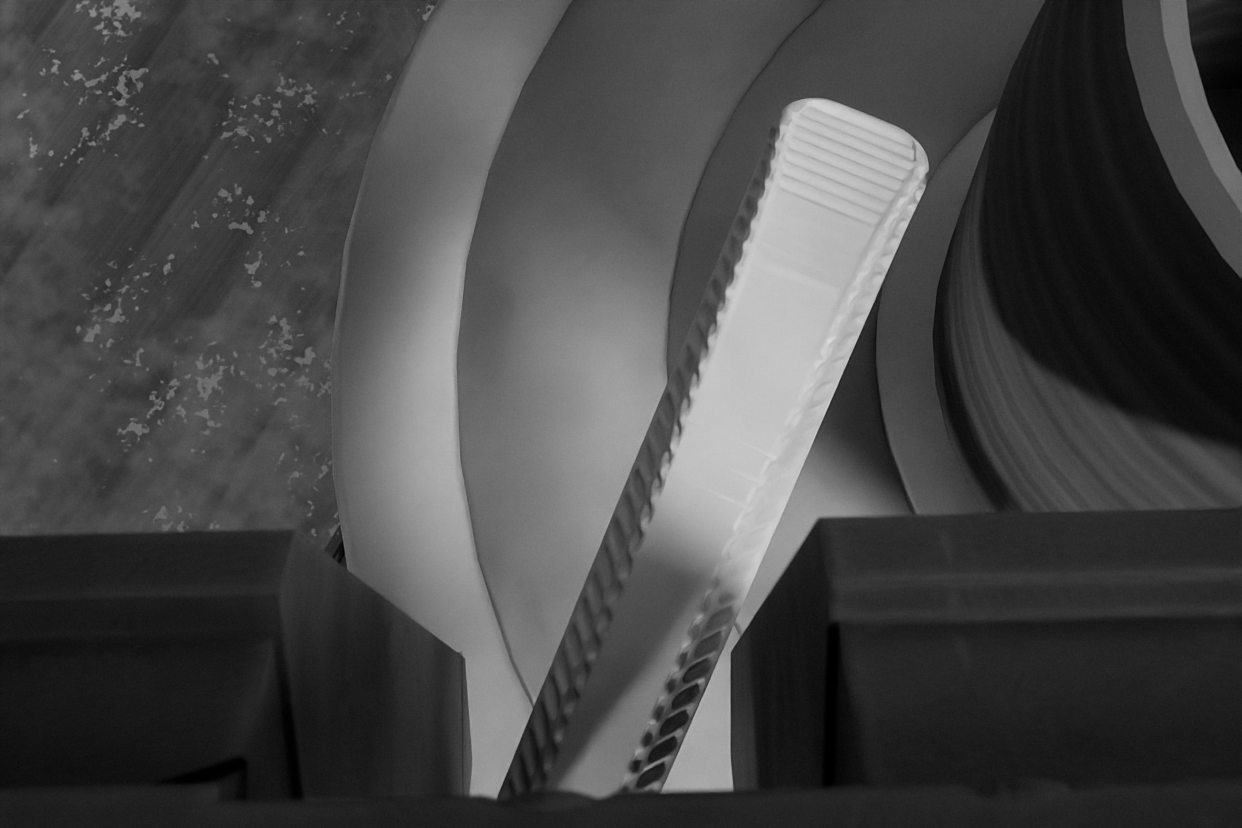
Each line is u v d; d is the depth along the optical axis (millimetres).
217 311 368
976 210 213
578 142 257
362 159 378
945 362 236
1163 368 174
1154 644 84
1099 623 86
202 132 378
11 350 365
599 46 261
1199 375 170
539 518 243
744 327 168
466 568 241
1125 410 184
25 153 376
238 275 370
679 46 261
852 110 182
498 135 258
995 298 205
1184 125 158
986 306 209
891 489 245
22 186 374
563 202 255
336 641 101
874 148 180
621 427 247
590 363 249
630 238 254
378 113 380
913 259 254
